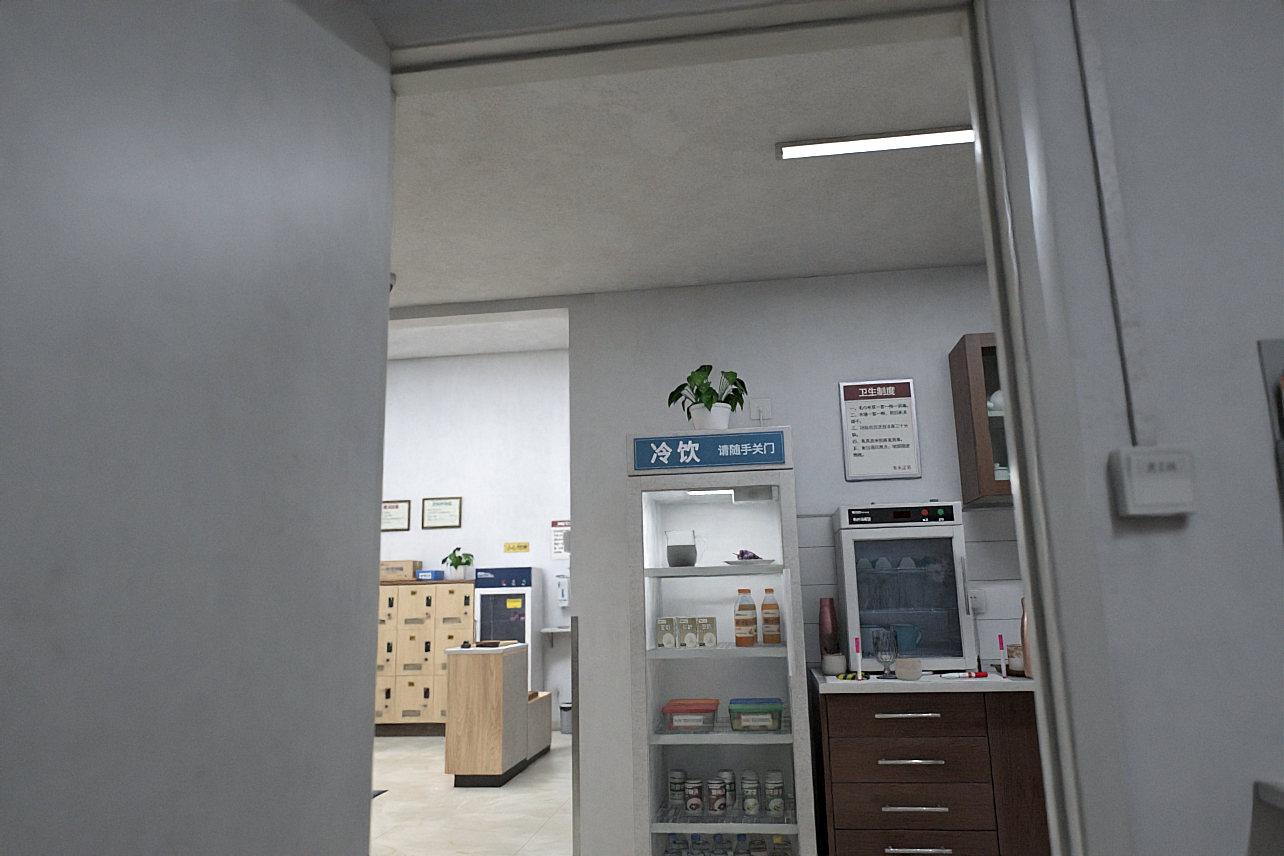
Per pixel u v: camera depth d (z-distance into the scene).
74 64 0.656
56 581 0.618
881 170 2.730
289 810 0.945
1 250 0.580
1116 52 1.205
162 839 0.726
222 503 0.836
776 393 3.564
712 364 3.625
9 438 0.581
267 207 0.947
